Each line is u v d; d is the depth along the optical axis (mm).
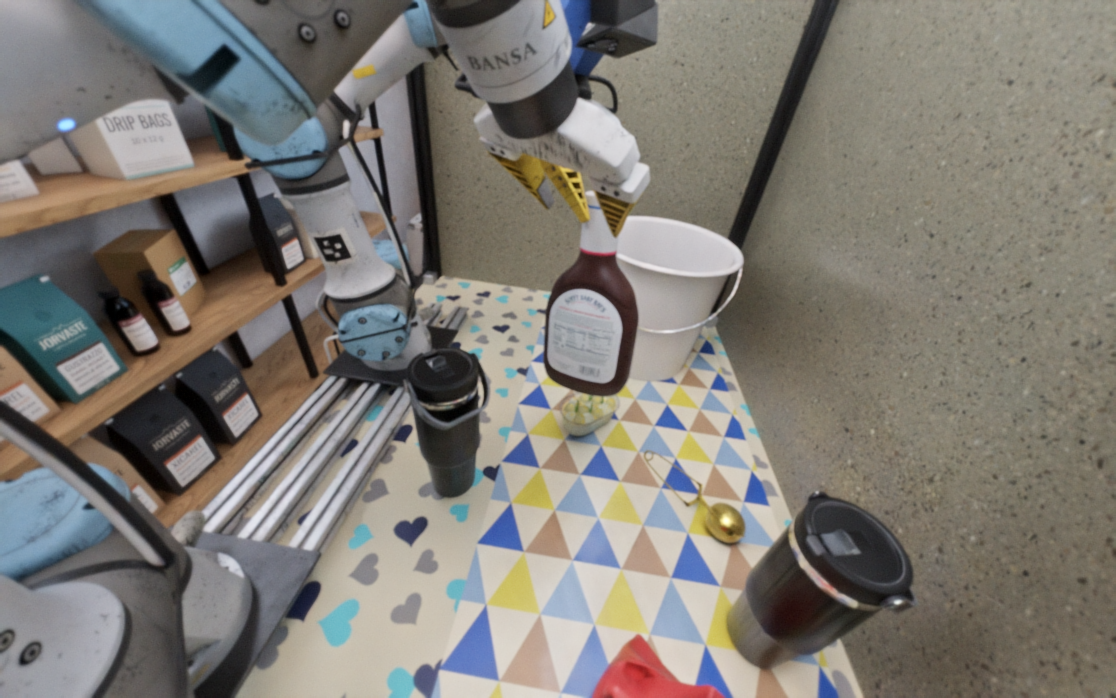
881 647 387
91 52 157
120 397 850
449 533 494
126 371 908
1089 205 276
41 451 199
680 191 866
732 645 424
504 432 638
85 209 746
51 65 152
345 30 130
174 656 229
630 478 588
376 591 433
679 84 755
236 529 472
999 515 303
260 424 1319
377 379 659
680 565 489
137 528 245
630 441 648
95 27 152
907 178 443
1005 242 328
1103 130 275
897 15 499
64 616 182
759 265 788
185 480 1093
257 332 1587
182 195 1220
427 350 720
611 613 438
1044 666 263
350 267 472
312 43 124
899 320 424
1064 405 273
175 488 1074
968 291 353
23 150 163
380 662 384
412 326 680
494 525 508
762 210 813
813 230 615
